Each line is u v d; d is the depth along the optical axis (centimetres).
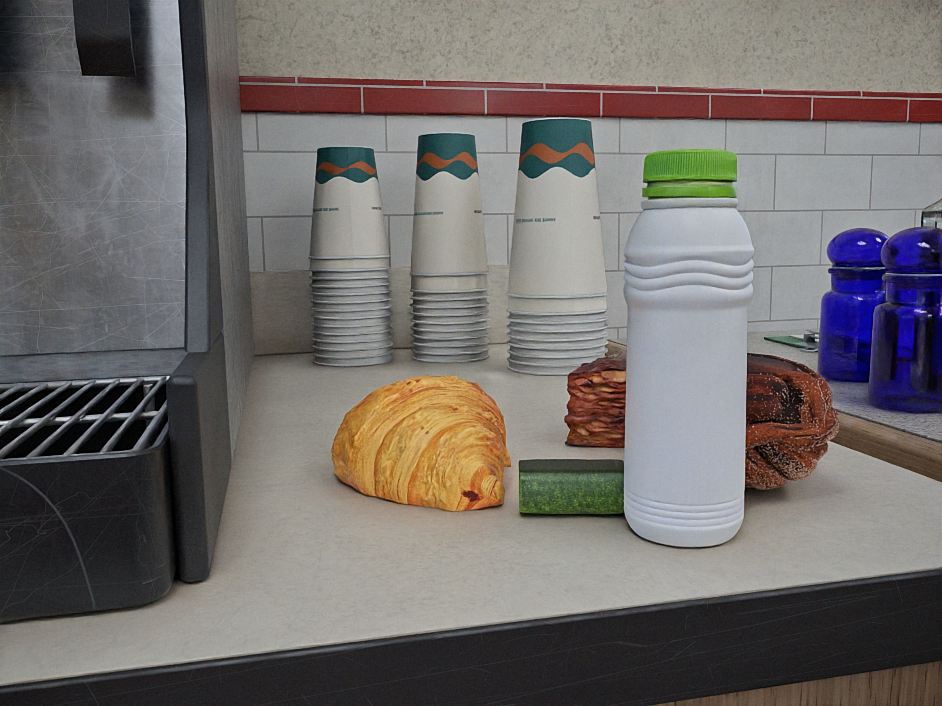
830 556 35.1
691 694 31.6
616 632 30.5
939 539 36.8
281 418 63.9
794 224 114.7
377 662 28.5
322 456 52.6
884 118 114.8
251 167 97.6
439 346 90.1
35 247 45.5
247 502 43.7
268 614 30.6
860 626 32.9
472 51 101.6
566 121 79.2
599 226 82.3
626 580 33.0
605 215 108.3
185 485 32.6
